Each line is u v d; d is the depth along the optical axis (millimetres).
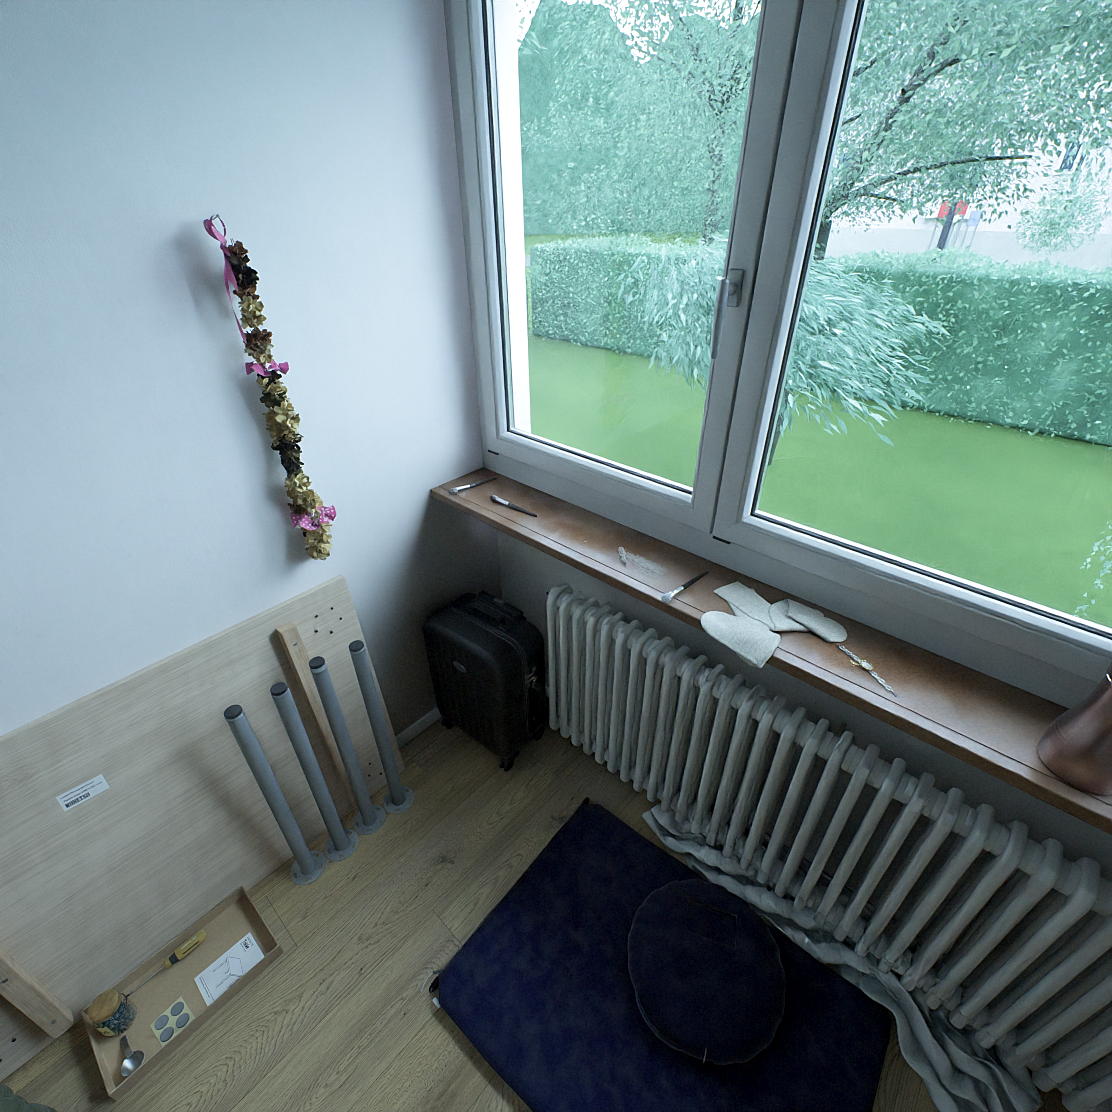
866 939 1334
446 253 1489
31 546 1068
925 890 1216
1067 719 857
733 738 1361
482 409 1756
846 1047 1302
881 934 1376
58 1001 1338
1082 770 834
